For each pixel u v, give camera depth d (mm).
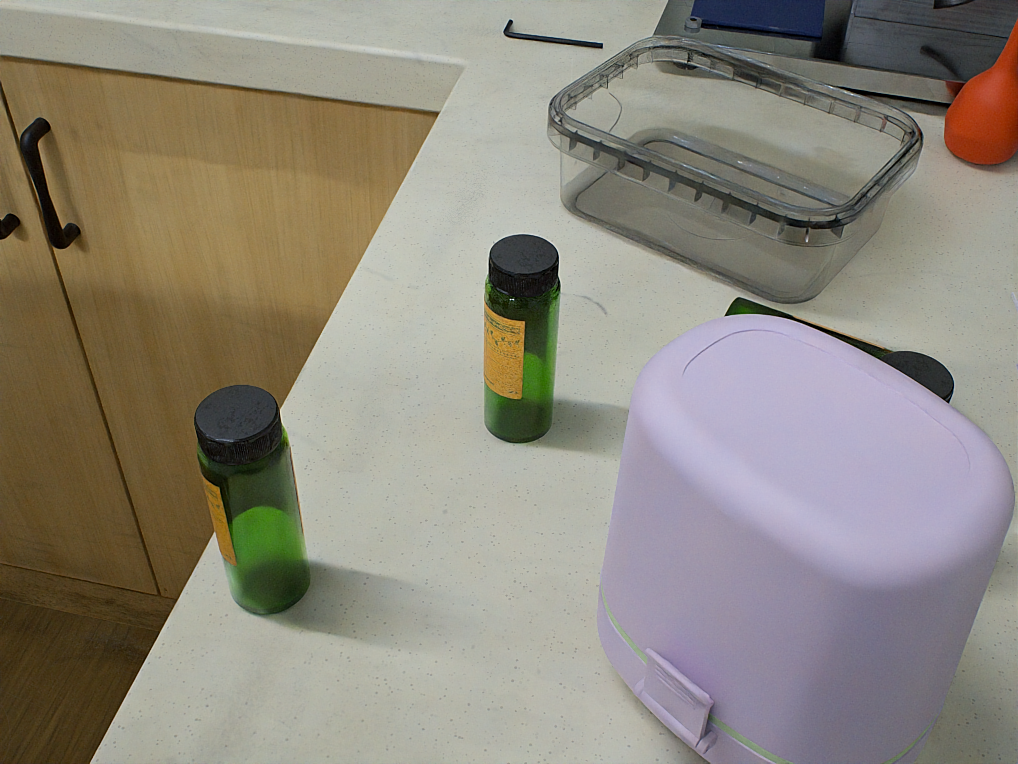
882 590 307
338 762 411
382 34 846
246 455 396
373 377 564
